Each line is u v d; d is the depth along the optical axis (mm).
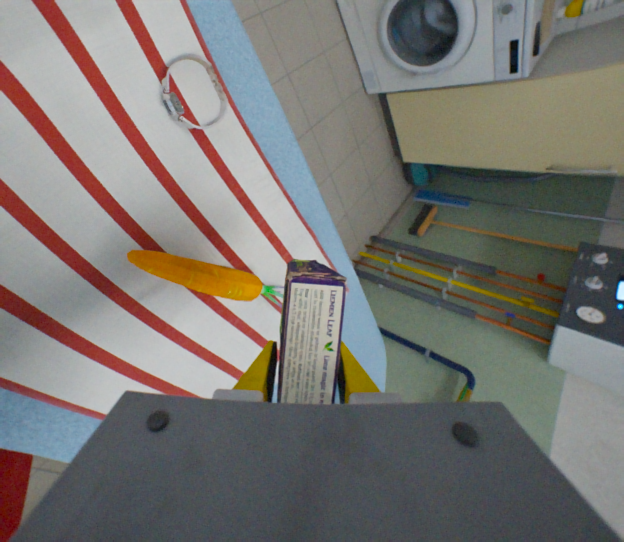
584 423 987
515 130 1365
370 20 1430
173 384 285
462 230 1856
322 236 393
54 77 182
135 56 212
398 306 1657
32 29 171
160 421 80
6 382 194
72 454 232
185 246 271
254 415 85
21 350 196
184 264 247
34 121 180
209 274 261
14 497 335
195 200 269
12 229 182
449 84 1389
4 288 185
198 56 235
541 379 1108
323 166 1651
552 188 1776
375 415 83
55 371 212
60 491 64
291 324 134
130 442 75
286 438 77
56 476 1015
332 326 134
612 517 861
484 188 2041
